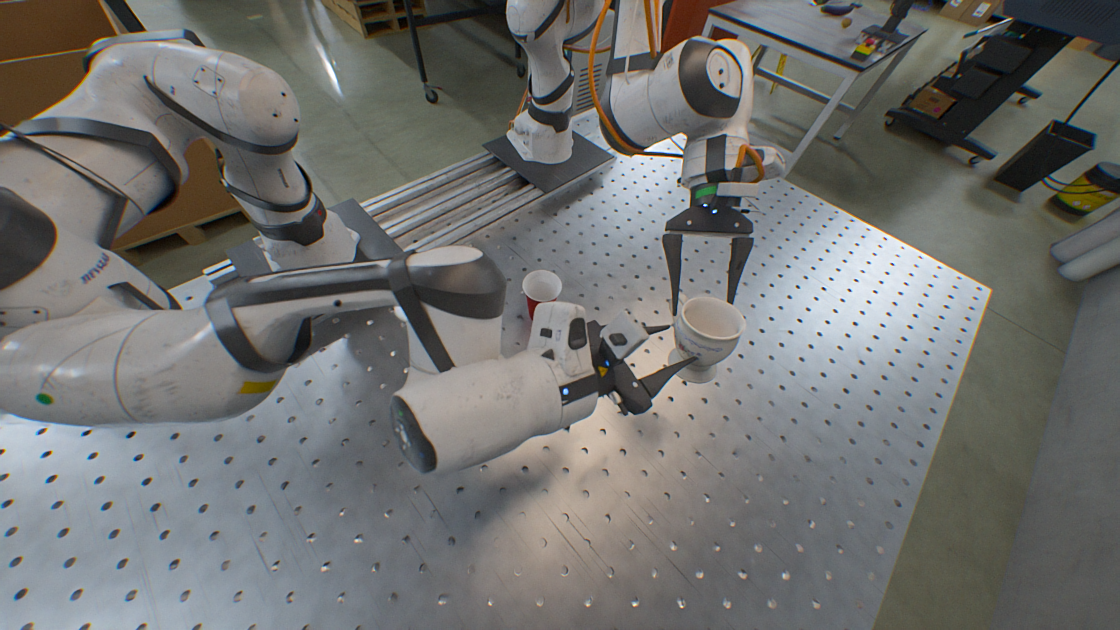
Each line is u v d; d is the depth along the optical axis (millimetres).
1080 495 1197
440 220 906
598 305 802
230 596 478
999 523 1271
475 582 507
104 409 277
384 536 529
